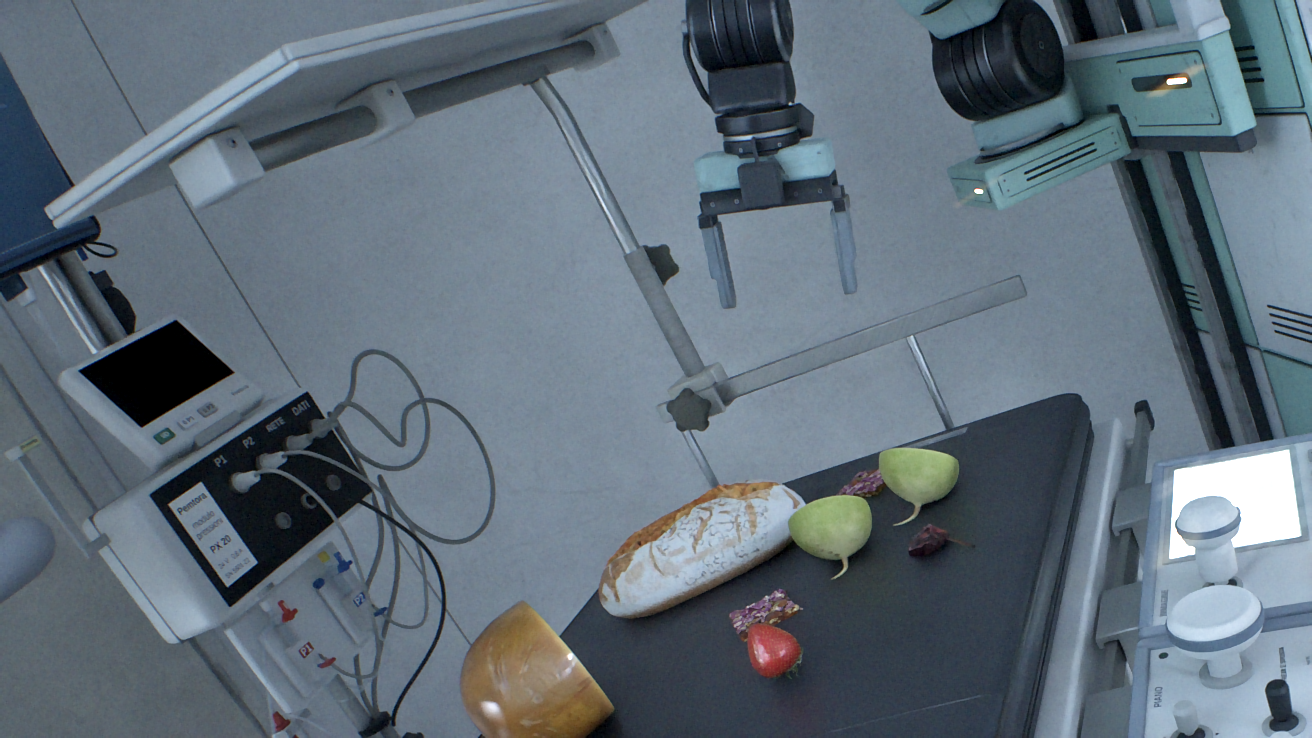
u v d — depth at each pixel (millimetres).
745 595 1207
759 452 2399
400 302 2291
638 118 2059
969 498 1205
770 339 2265
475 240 2208
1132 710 903
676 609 1246
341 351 2362
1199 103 1183
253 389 1366
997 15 1318
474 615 2696
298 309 2318
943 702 886
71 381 1178
